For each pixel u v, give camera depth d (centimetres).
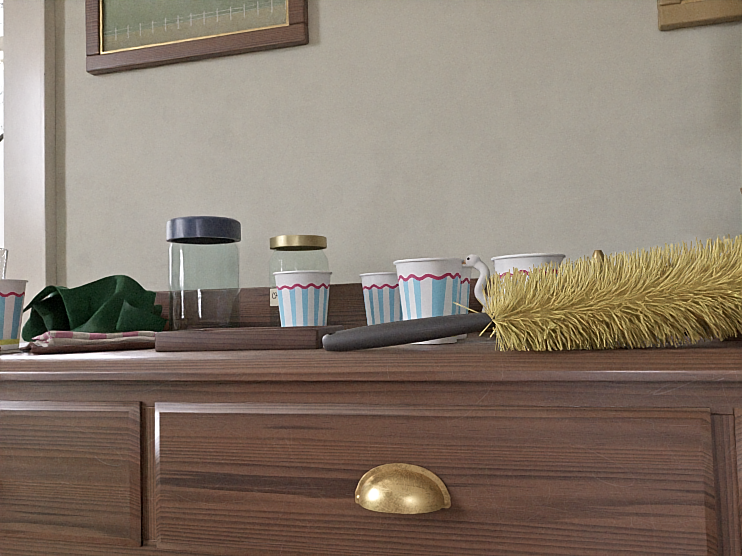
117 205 124.6
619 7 101.7
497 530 55.5
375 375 57.8
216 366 62.4
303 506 60.2
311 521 59.9
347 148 112.7
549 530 54.3
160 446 64.3
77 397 68.3
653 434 52.5
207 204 119.5
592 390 54.8
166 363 64.1
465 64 107.8
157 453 64.7
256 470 61.5
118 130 125.2
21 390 70.2
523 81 105.2
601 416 53.7
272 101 116.8
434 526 56.9
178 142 121.6
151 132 123.2
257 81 117.8
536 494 54.7
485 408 56.5
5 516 68.9
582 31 103.0
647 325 54.3
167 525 63.8
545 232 103.4
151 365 64.4
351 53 113.2
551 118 103.8
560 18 104.0
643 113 100.1
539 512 54.6
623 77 101.1
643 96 100.2
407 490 55.6
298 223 114.6
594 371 52.9
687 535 51.6
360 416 59.0
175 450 63.9
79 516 66.5
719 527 51.9
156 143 122.9
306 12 114.5
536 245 103.7
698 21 96.8
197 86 121.0
